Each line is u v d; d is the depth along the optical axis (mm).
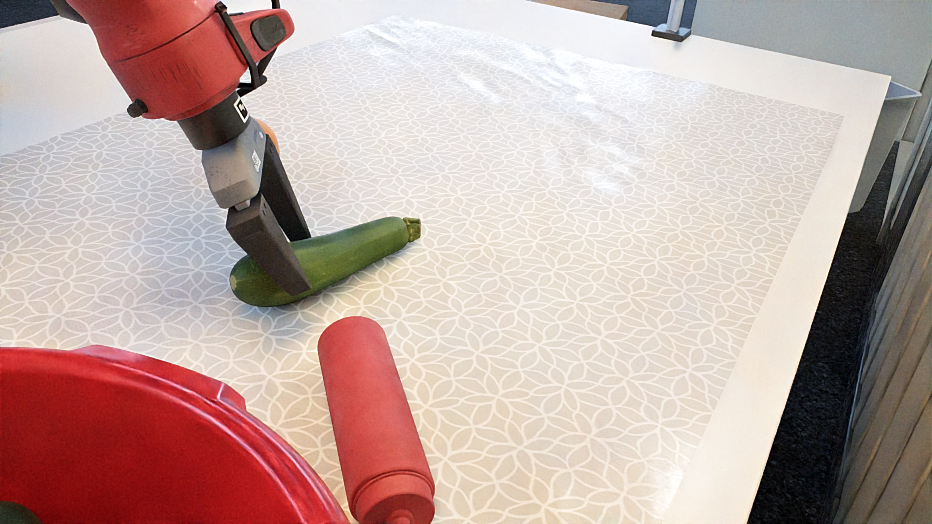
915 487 852
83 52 1198
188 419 376
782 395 629
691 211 887
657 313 712
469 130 1039
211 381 392
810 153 1054
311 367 617
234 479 367
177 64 533
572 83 1225
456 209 853
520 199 883
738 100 1213
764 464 564
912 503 861
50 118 984
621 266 777
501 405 595
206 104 564
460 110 1098
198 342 633
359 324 580
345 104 1086
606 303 720
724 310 724
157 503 409
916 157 2369
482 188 899
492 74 1236
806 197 938
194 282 704
